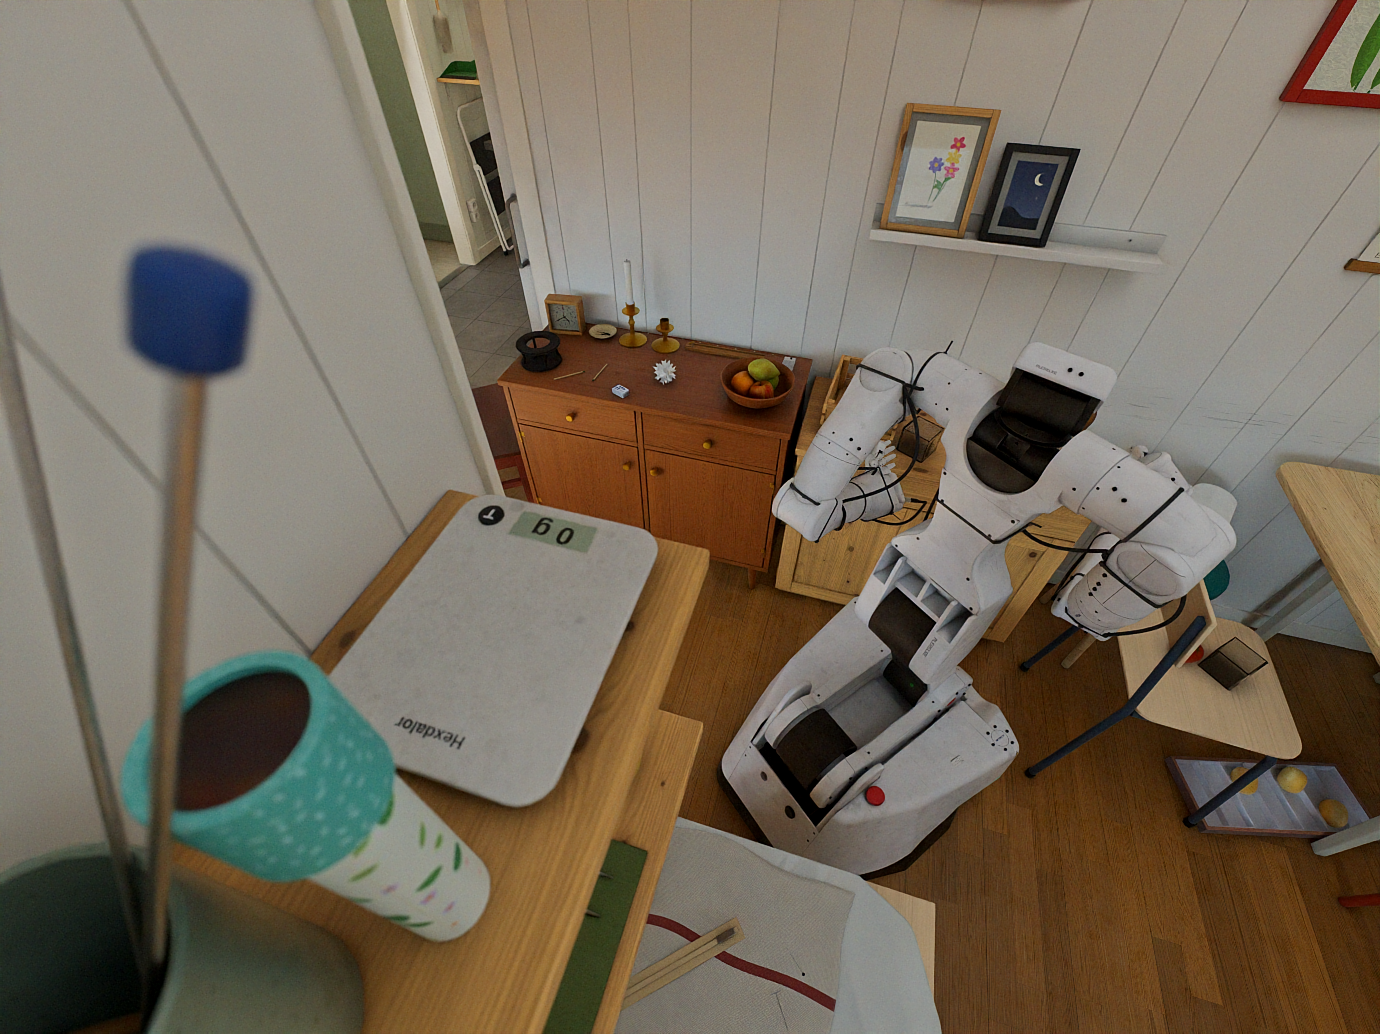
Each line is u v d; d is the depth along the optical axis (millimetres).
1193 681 1447
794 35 1309
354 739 160
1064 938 1458
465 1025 246
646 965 759
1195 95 1188
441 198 4006
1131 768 1742
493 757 305
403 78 3525
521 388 1748
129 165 228
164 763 105
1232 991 1386
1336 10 1044
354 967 251
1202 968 1416
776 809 1456
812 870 834
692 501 1894
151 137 233
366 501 388
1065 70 1220
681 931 784
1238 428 1622
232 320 63
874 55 1293
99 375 233
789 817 1411
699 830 870
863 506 1156
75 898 188
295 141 290
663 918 794
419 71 3260
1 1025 182
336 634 375
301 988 206
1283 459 1645
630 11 1365
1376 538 1387
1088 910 1498
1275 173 1235
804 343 1825
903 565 1100
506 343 3354
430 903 228
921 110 1317
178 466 72
